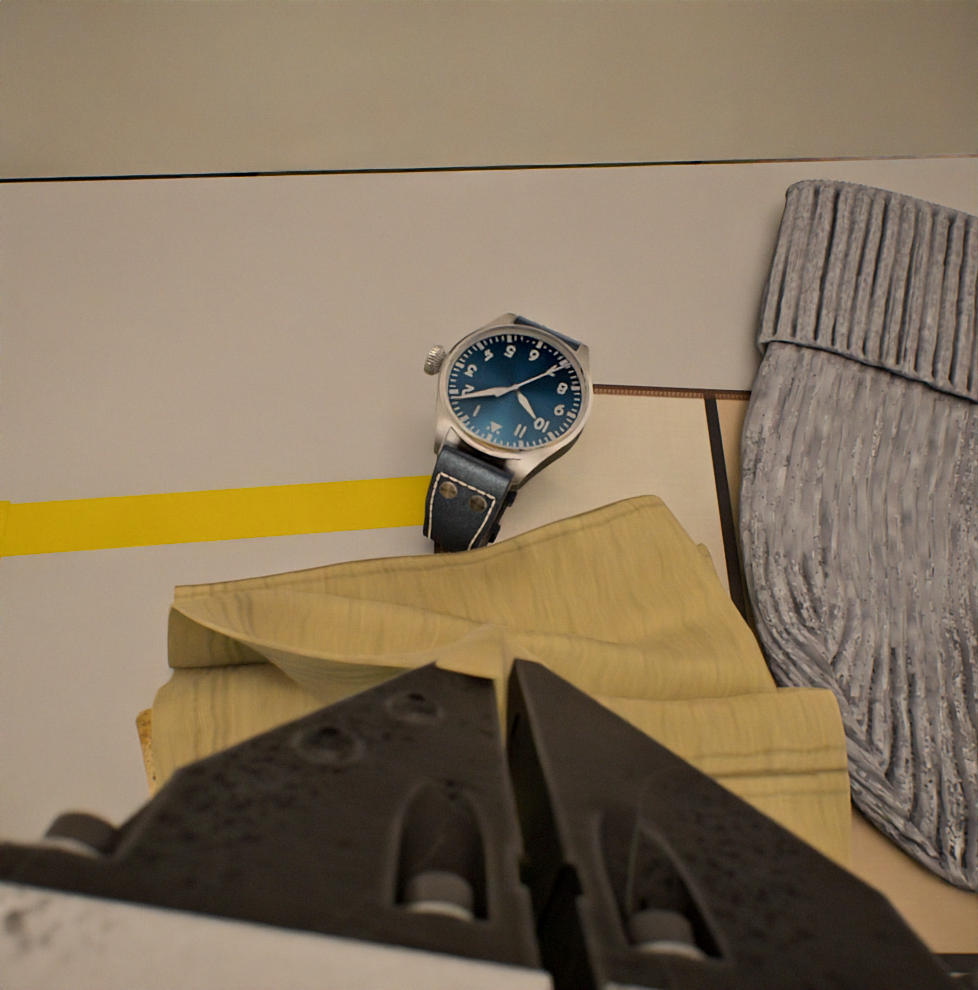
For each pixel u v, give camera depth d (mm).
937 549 226
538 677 106
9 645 220
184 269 278
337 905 52
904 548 225
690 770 86
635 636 218
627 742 90
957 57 280
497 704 93
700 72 275
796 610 220
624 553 221
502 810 69
